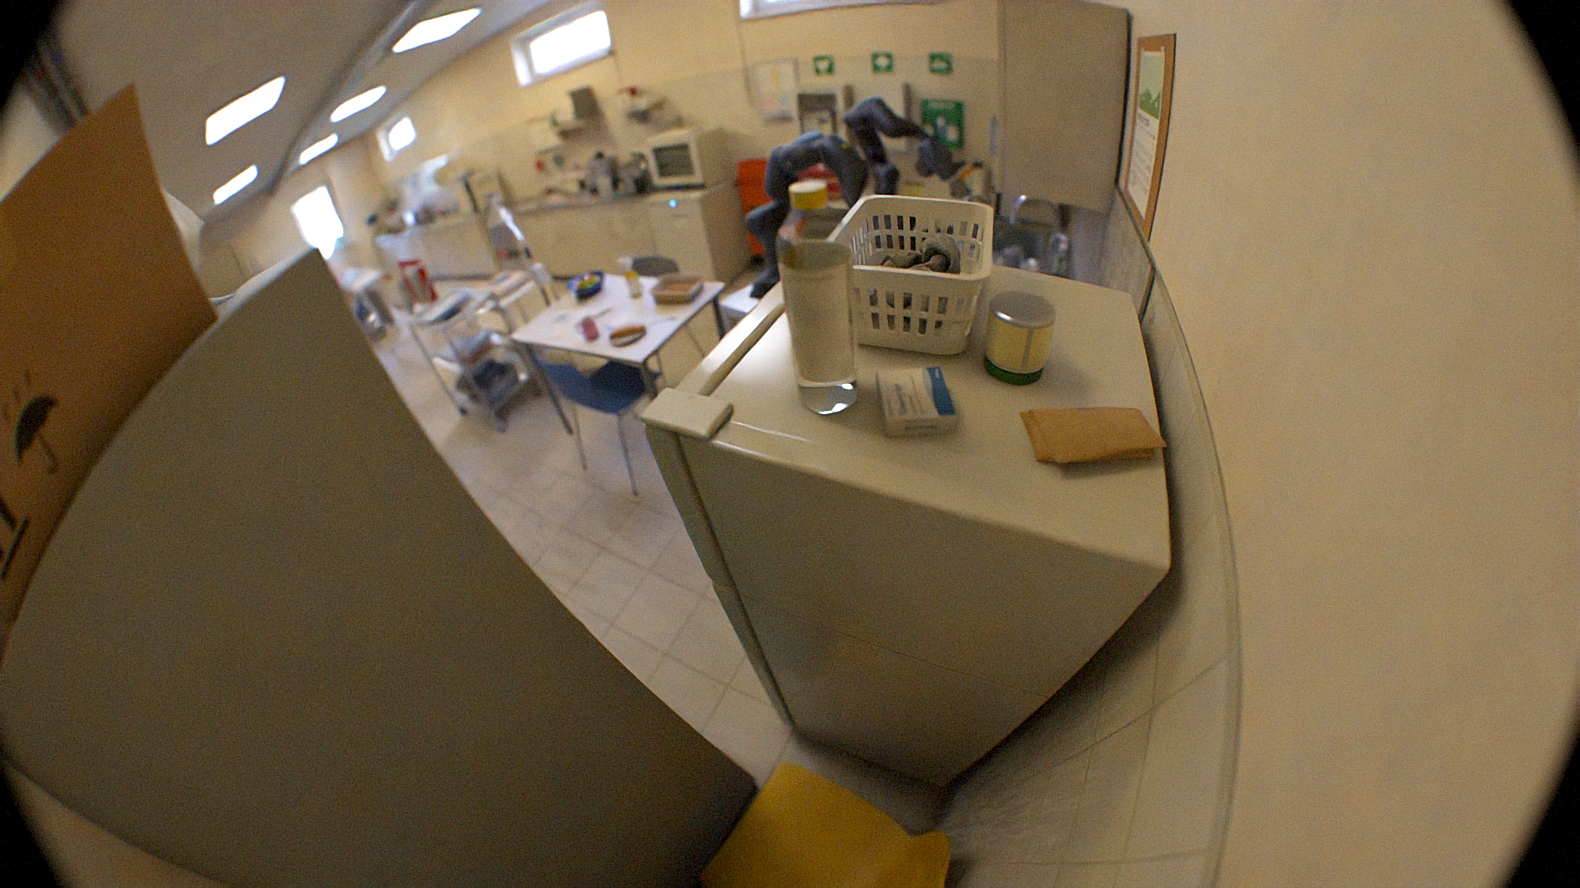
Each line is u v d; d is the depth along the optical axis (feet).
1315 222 0.625
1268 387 0.893
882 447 1.646
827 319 1.516
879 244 4.766
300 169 15.341
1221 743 0.682
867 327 1.997
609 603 6.677
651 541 7.417
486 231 16.231
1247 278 1.039
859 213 2.313
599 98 12.122
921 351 1.992
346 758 0.840
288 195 15.272
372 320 16.068
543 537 7.703
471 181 14.899
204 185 6.192
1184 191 1.623
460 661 1.249
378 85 10.307
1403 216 0.303
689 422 1.805
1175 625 1.177
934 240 2.193
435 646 1.158
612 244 13.516
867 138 6.432
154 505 0.399
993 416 1.682
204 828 0.329
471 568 1.264
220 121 3.794
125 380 0.348
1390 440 0.391
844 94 9.134
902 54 8.398
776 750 4.995
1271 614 0.684
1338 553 0.501
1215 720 0.750
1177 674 1.045
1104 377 1.758
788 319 1.599
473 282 18.425
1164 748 0.932
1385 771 0.192
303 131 9.571
